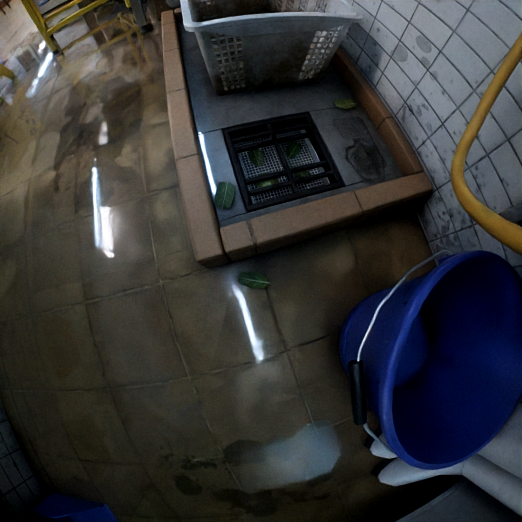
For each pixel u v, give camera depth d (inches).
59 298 16.13
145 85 23.50
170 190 19.73
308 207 15.96
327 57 18.58
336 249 19.09
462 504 5.89
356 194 16.49
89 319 15.97
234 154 18.87
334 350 16.72
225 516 11.02
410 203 19.21
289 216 15.70
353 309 17.30
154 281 17.44
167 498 11.23
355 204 16.25
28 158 20.02
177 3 27.89
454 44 10.11
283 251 18.80
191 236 14.98
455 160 8.81
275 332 16.95
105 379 14.59
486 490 5.15
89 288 16.74
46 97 23.10
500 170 10.70
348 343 14.15
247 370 15.96
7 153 20.13
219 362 16.01
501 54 7.40
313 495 12.30
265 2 24.54
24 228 17.60
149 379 15.08
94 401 13.77
